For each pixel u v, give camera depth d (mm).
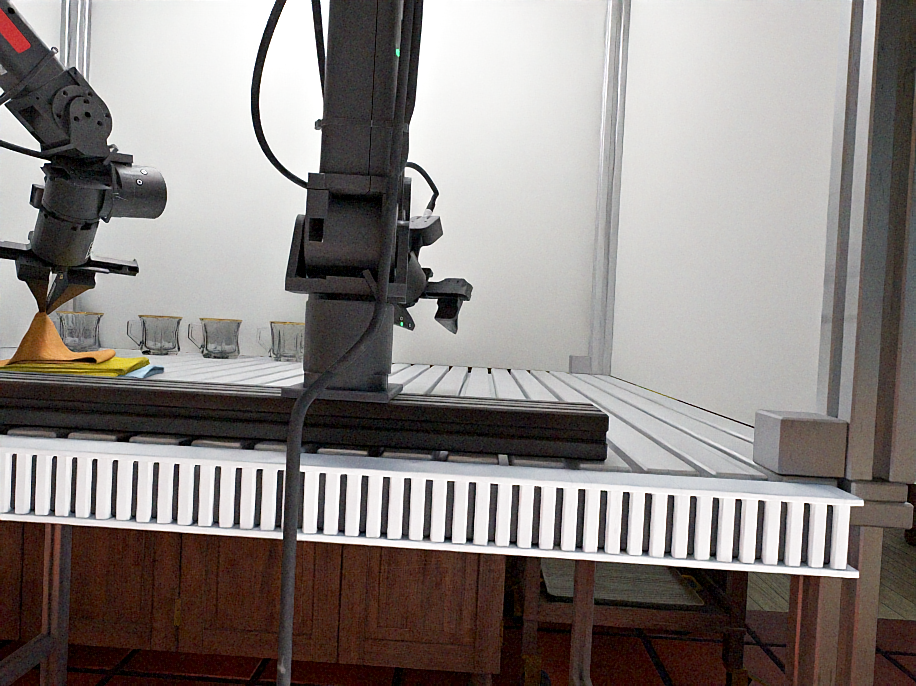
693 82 777
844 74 375
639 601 1477
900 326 348
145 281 1272
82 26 1241
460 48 1228
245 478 339
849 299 358
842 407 360
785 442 354
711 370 668
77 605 1427
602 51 1213
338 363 354
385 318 392
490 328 1235
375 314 363
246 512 339
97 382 406
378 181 401
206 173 1261
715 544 329
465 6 1226
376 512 335
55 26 1218
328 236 395
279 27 1247
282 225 1254
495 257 1232
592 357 1186
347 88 408
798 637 386
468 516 336
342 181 399
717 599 1544
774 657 1707
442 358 1242
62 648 1272
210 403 382
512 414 372
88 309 1280
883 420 358
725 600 1440
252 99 496
